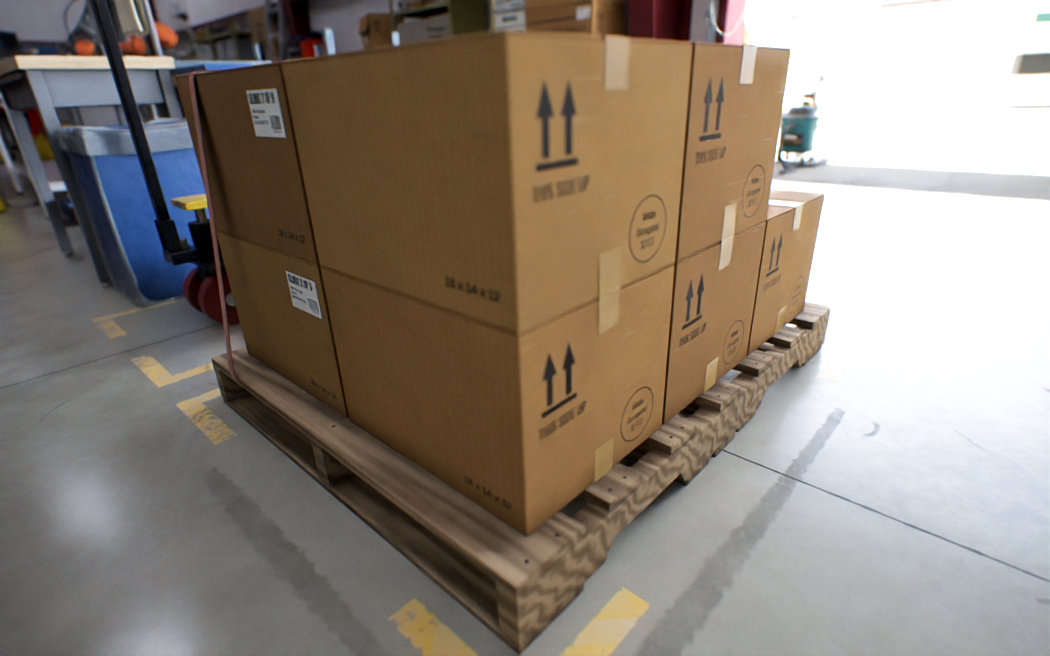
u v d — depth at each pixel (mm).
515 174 560
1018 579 811
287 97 821
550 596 747
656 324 869
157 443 1218
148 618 804
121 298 2151
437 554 872
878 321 1682
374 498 999
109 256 2148
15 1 10147
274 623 788
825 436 1151
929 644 724
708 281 970
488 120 554
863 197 3425
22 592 856
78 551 930
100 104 2124
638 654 725
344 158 760
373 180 729
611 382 813
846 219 2909
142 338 1772
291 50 6958
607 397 815
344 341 948
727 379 1387
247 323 1270
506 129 542
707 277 963
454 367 740
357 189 763
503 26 4439
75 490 1079
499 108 539
